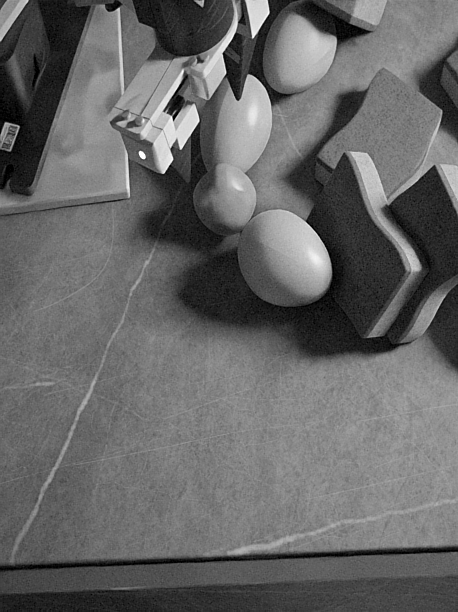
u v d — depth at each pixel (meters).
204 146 0.684
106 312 0.672
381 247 0.610
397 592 0.632
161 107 0.519
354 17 0.689
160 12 0.497
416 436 0.628
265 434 0.631
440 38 0.769
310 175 0.717
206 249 0.692
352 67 0.759
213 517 0.609
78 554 0.601
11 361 0.658
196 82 0.532
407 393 0.641
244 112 0.673
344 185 0.640
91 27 0.768
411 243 0.612
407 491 0.613
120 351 0.659
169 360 0.656
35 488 0.620
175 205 0.709
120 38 0.765
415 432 0.629
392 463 0.621
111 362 0.656
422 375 0.646
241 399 0.642
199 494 0.615
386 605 0.666
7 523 0.610
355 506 0.610
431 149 0.724
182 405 0.642
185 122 0.541
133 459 0.626
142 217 0.705
